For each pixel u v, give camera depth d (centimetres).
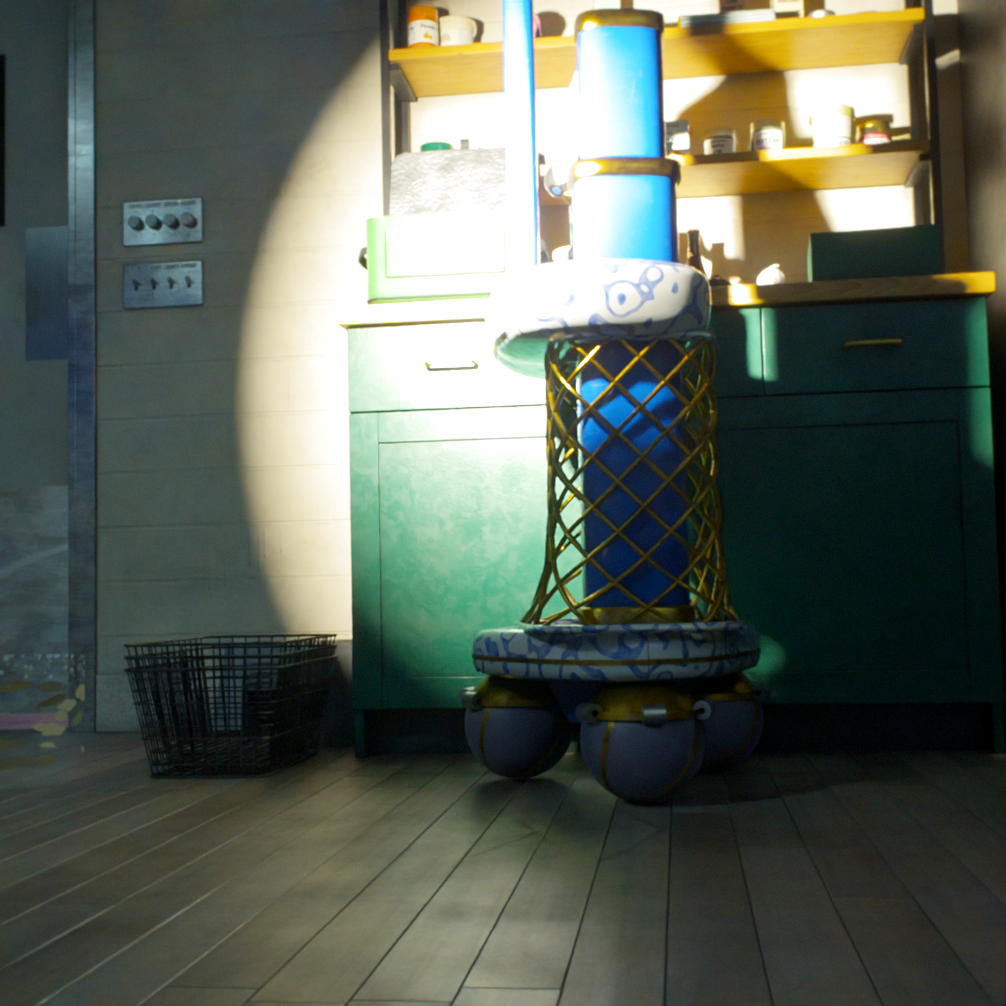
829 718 246.9
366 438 254.0
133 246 320.5
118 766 247.6
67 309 329.6
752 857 151.2
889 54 292.4
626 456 191.3
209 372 316.1
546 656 193.3
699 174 284.9
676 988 102.4
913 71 294.3
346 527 309.1
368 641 251.4
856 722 246.2
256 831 175.5
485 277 251.5
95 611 316.3
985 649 236.2
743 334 245.5
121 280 320.6
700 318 189.1
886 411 241.1
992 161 264.1
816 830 167.0
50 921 128.4
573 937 118.1
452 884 140.7
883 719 245.6
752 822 173.8
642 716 182.8
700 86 304.4
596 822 176.4
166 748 233.0
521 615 248.4
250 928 123.9
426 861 153.2
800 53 290.7
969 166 284.3
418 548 251.9
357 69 315.9
